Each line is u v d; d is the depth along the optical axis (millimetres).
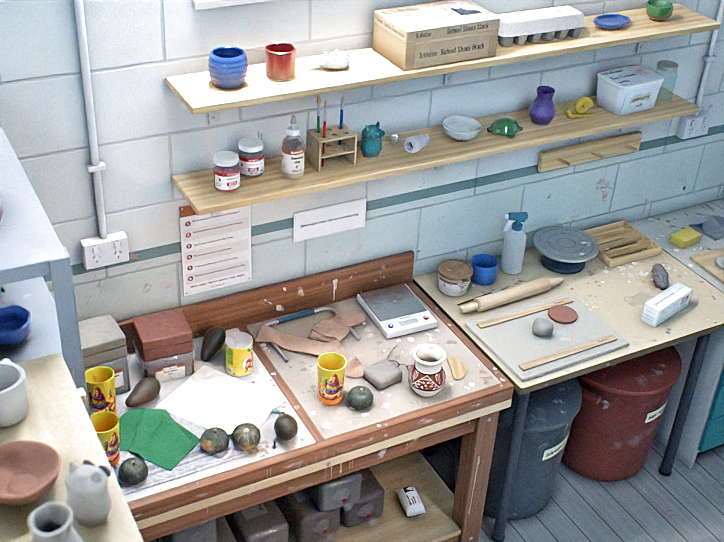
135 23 2453
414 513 3197
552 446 3265
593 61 3221
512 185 3334
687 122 3530
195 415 2710
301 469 2645
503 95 3118
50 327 1947
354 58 2725
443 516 3232
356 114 2896
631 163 3553
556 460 3345
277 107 2761
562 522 3449
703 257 3500
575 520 3459
